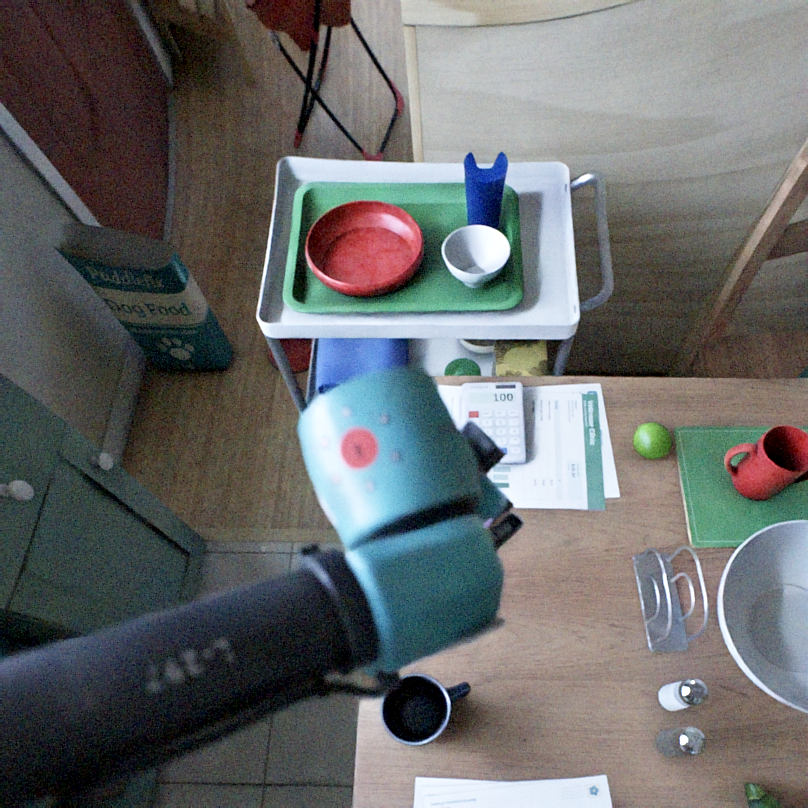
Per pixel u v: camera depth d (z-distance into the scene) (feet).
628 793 2.297
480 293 3.182
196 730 0.712
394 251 3.267
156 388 5.946
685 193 3.953
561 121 3.542
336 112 7.344
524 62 3.331
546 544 2.674
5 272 4.600
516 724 2.390
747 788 2.222
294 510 5.451
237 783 4.602
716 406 2.941
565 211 3.400
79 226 4.929
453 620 0.864
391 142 7.213
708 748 2.356
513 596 2.585
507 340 3.808
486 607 0.903
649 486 2.779
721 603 2.282
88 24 6.243
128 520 4.002
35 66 5.473
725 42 3.393
